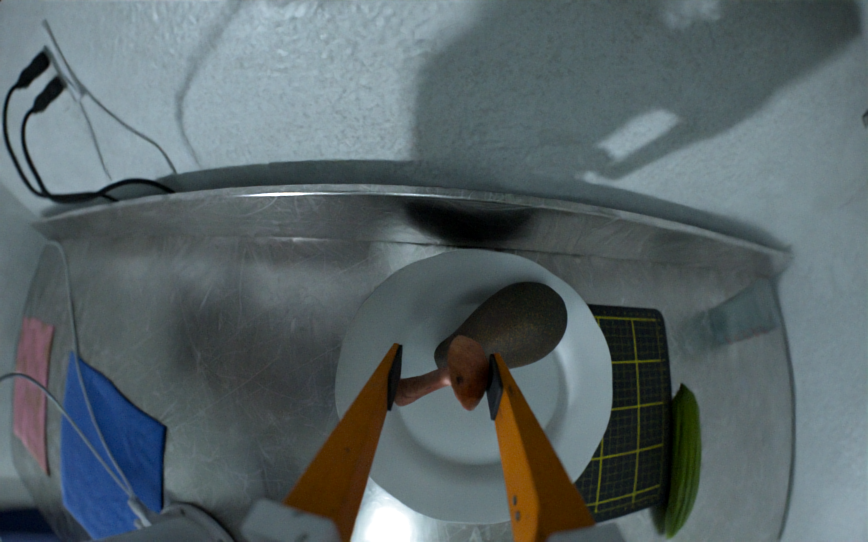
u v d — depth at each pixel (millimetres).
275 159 244
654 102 161
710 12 74
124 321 230
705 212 268
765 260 273
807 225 219
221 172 252
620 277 301
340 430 80
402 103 196
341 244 297
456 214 252
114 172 211
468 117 206
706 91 132
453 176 270
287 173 264
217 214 249
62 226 228
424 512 163
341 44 147
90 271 251
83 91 94
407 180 278
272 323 255
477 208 243
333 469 64
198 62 132
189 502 157
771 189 193
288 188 228
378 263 290
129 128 163
